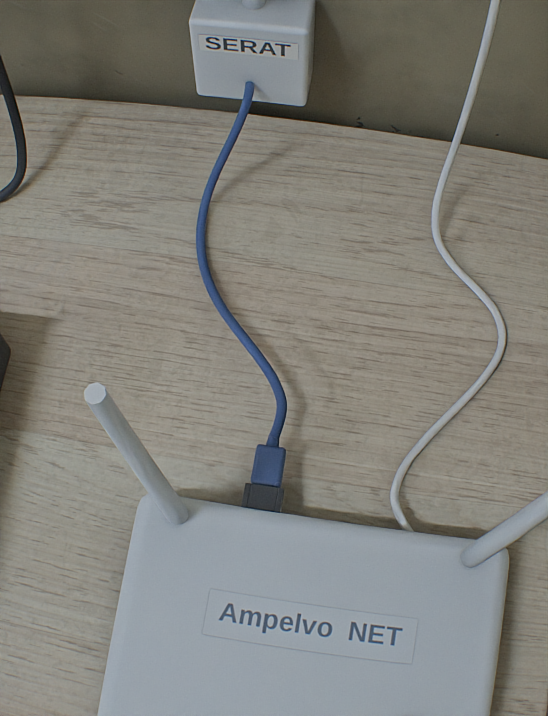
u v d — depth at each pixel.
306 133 0.495
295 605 0.361
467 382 0.433
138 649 0.354
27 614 0.388
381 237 0.466
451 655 0.351
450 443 0.420
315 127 0.496
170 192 0.479
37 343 0.444
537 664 0.375
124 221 0.472
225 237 0.467
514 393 0.430
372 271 0.458
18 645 0.382
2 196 0.474
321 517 0.407
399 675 0.348
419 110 0.481
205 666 0.351
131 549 0.374
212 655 0.353
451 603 0.360
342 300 0.451
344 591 0.363
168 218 0.473
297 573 0.367
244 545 0.372
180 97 0.506
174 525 0.376
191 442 0.422
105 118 0.502
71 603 0.391
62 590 0.393
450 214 0.472
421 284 0.455
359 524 0.405
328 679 0.348
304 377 0.435
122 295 0.454
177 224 0.471
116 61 0.481
